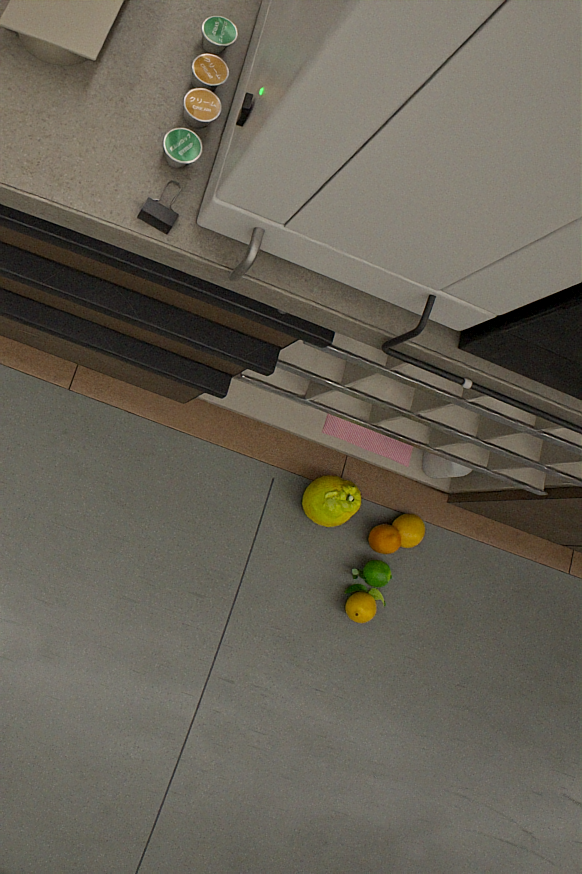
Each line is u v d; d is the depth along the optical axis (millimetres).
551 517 1120
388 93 383
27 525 1354
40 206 661
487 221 452
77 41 644
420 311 612
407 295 595
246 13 710
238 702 1281
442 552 1359
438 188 443
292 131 454
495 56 325
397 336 615
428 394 897
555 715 1281
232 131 600
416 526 1313
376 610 1329
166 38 698
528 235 445
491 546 1364
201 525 1363
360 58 367
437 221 477
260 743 1263
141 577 1336
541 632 1322
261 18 656
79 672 1290
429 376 820
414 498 1385
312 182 499
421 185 448
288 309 664
